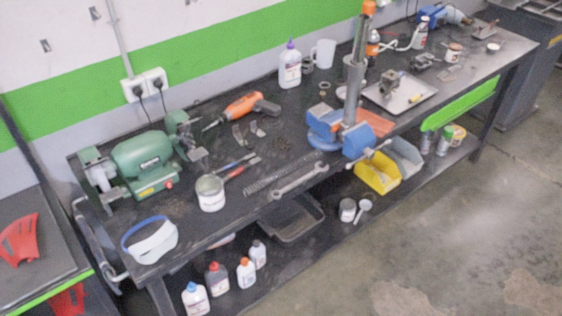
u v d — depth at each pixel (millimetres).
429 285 2198
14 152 1488
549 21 2523
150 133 1423
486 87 2109
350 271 2262
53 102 1473
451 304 2120
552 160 2875
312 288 2191
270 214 2293
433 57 2036
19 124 1443
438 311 2093
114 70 1547
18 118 1429
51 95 1455
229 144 1674
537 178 2753
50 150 1570
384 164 2489
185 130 1454
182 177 1543
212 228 1372
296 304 2127
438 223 2492
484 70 2058
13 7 1237
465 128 3134
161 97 1673
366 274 2248
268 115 1810
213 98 1883
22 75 1359
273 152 1638
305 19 2005
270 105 1784
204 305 1834
